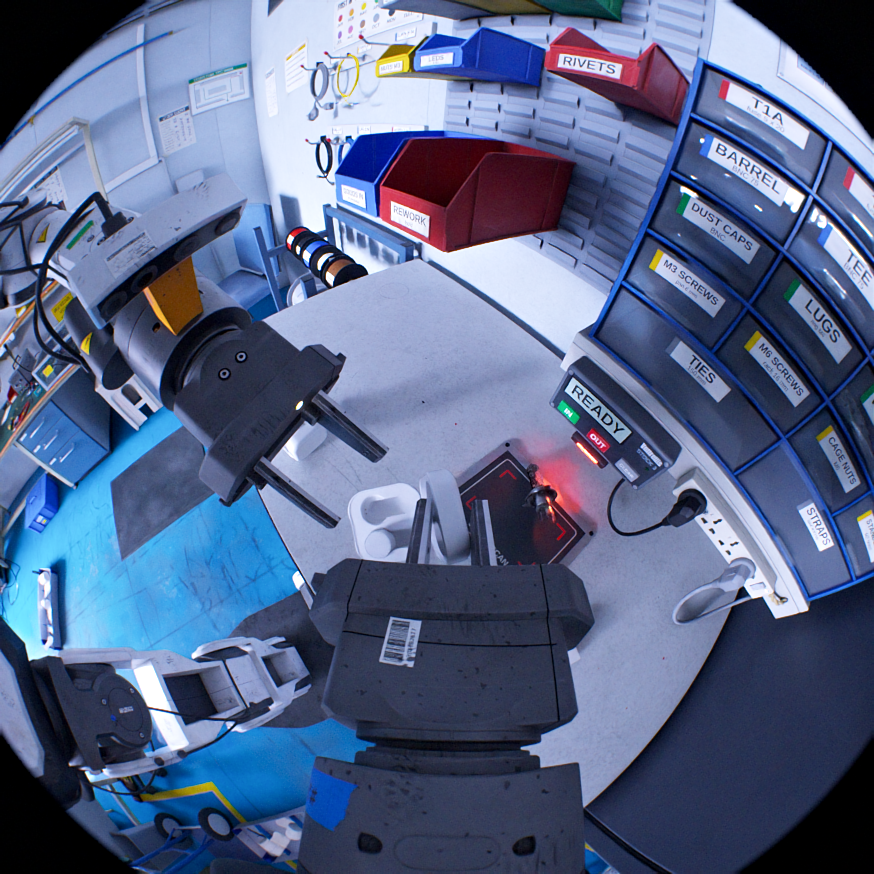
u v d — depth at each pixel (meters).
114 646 0.721
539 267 0.492
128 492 1.158
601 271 0.399
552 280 0.488
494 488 0.399
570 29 0.085
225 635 0.925
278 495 0.374
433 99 0.372
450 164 0.349
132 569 0.965
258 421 0.154
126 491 1.158
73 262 0.080
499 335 0.561
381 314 0.572
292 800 0.558
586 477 0.420
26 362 0.623
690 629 0.299
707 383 0.220
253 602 1.022
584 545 0.364
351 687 0.074
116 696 0.130
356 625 0.095
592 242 0.379
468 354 0.527
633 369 0.289
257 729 0.731
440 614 0.098
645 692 0.258
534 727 0.066
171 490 1.211
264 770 0.622
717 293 0.170
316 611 0.105
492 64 0.188
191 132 0.750
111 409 1.403
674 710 0.246
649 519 0.389
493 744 0.061
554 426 0.462
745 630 0.253
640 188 0.265
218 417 0.145
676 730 0.207
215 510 1.200
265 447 0.161
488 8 0.123
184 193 0.076
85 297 0.054
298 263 1.672
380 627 0.095
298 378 0.171
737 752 0.093
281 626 0.859
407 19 0.207
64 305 0.812
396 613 0.099
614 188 0.289
